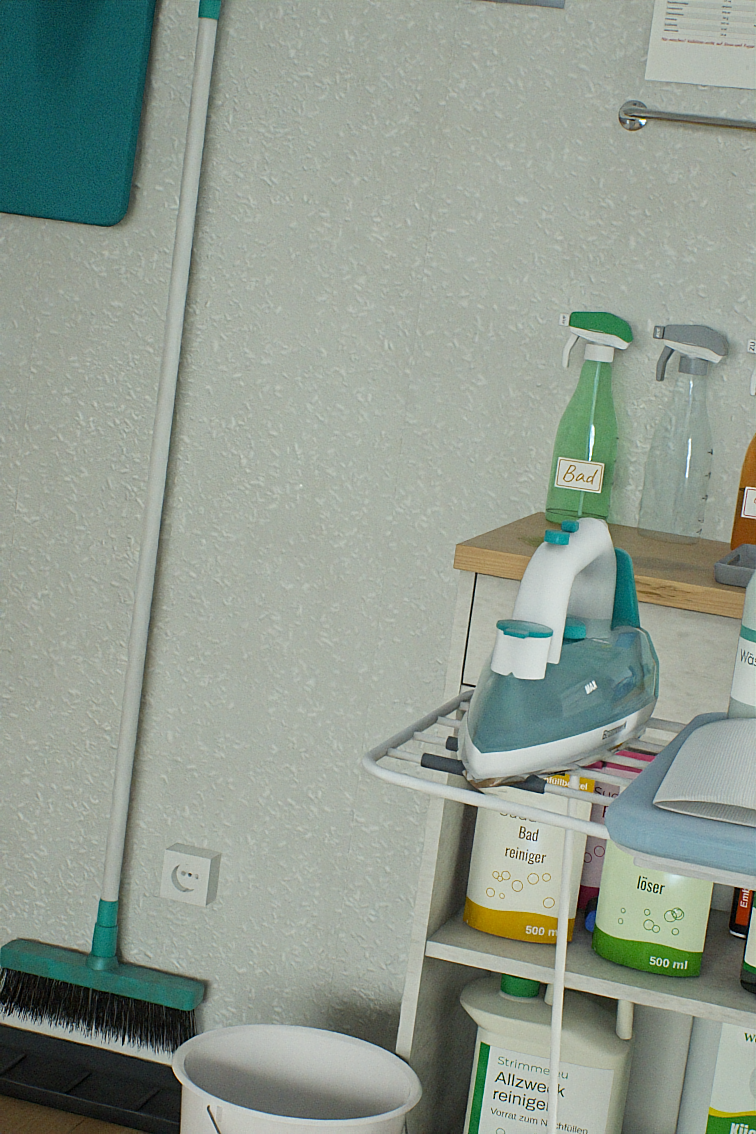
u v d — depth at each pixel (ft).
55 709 10.390
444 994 9.107
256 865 10.179
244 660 10.086
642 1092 9.733
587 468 9.167
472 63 9.482
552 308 9.497
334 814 10.040
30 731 10.441
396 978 10.040
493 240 9.539
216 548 10.066
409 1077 8.526
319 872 10.093
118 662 10.270
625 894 8.649
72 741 10.383
